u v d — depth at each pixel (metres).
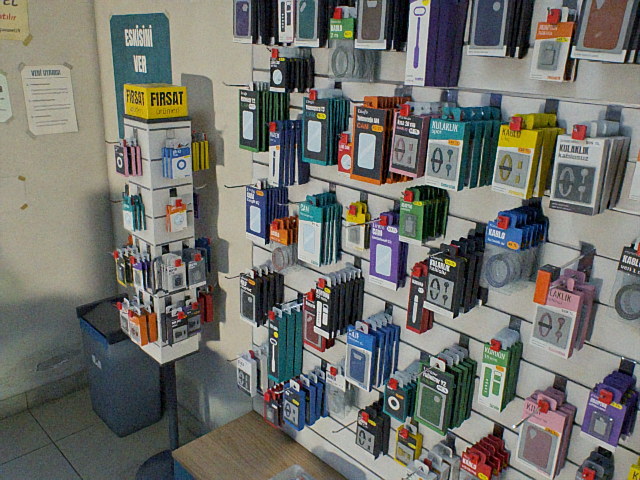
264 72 1.804
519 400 1.377
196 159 2.023
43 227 2.675
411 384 1.504
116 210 2.845
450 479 1.531
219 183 2.145
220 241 2.221
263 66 1.801
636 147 1.082
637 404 1.177
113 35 2.501
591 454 1.248
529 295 1.302
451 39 1.254
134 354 2.583
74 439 2.653
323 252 1.680
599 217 1.156
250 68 1.880
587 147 1.014
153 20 2.244
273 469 1.954
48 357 2.856
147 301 2.113
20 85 2.451
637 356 1.158
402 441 1.645
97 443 2.632
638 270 1.070
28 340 2.764
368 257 1.641
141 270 1.984
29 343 2.771
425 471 1.467
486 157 1.213
